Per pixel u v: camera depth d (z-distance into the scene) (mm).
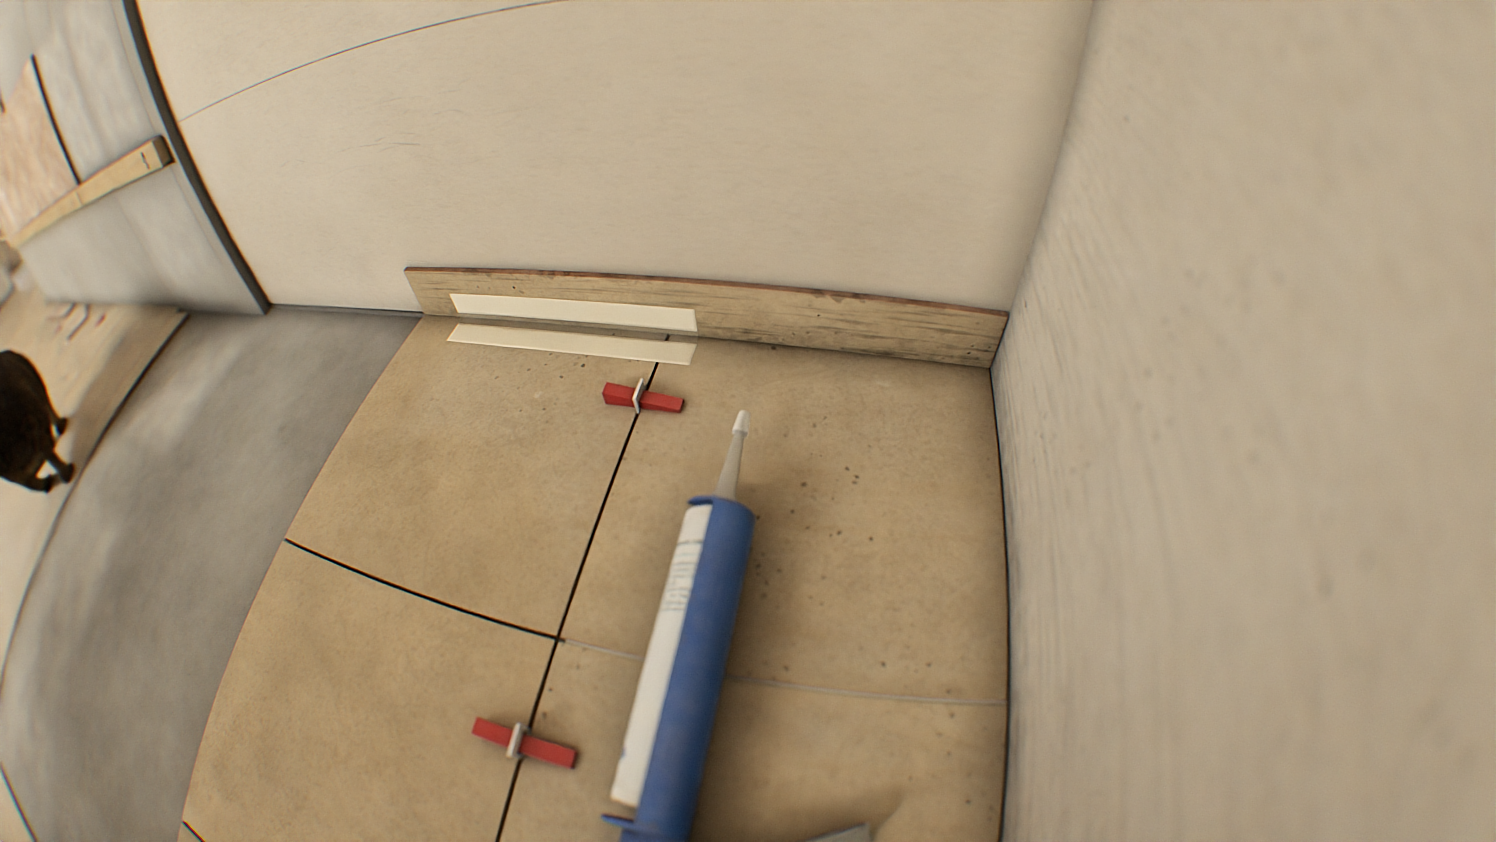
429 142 457
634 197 483
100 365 636
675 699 313
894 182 432
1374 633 79
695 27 359
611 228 512
